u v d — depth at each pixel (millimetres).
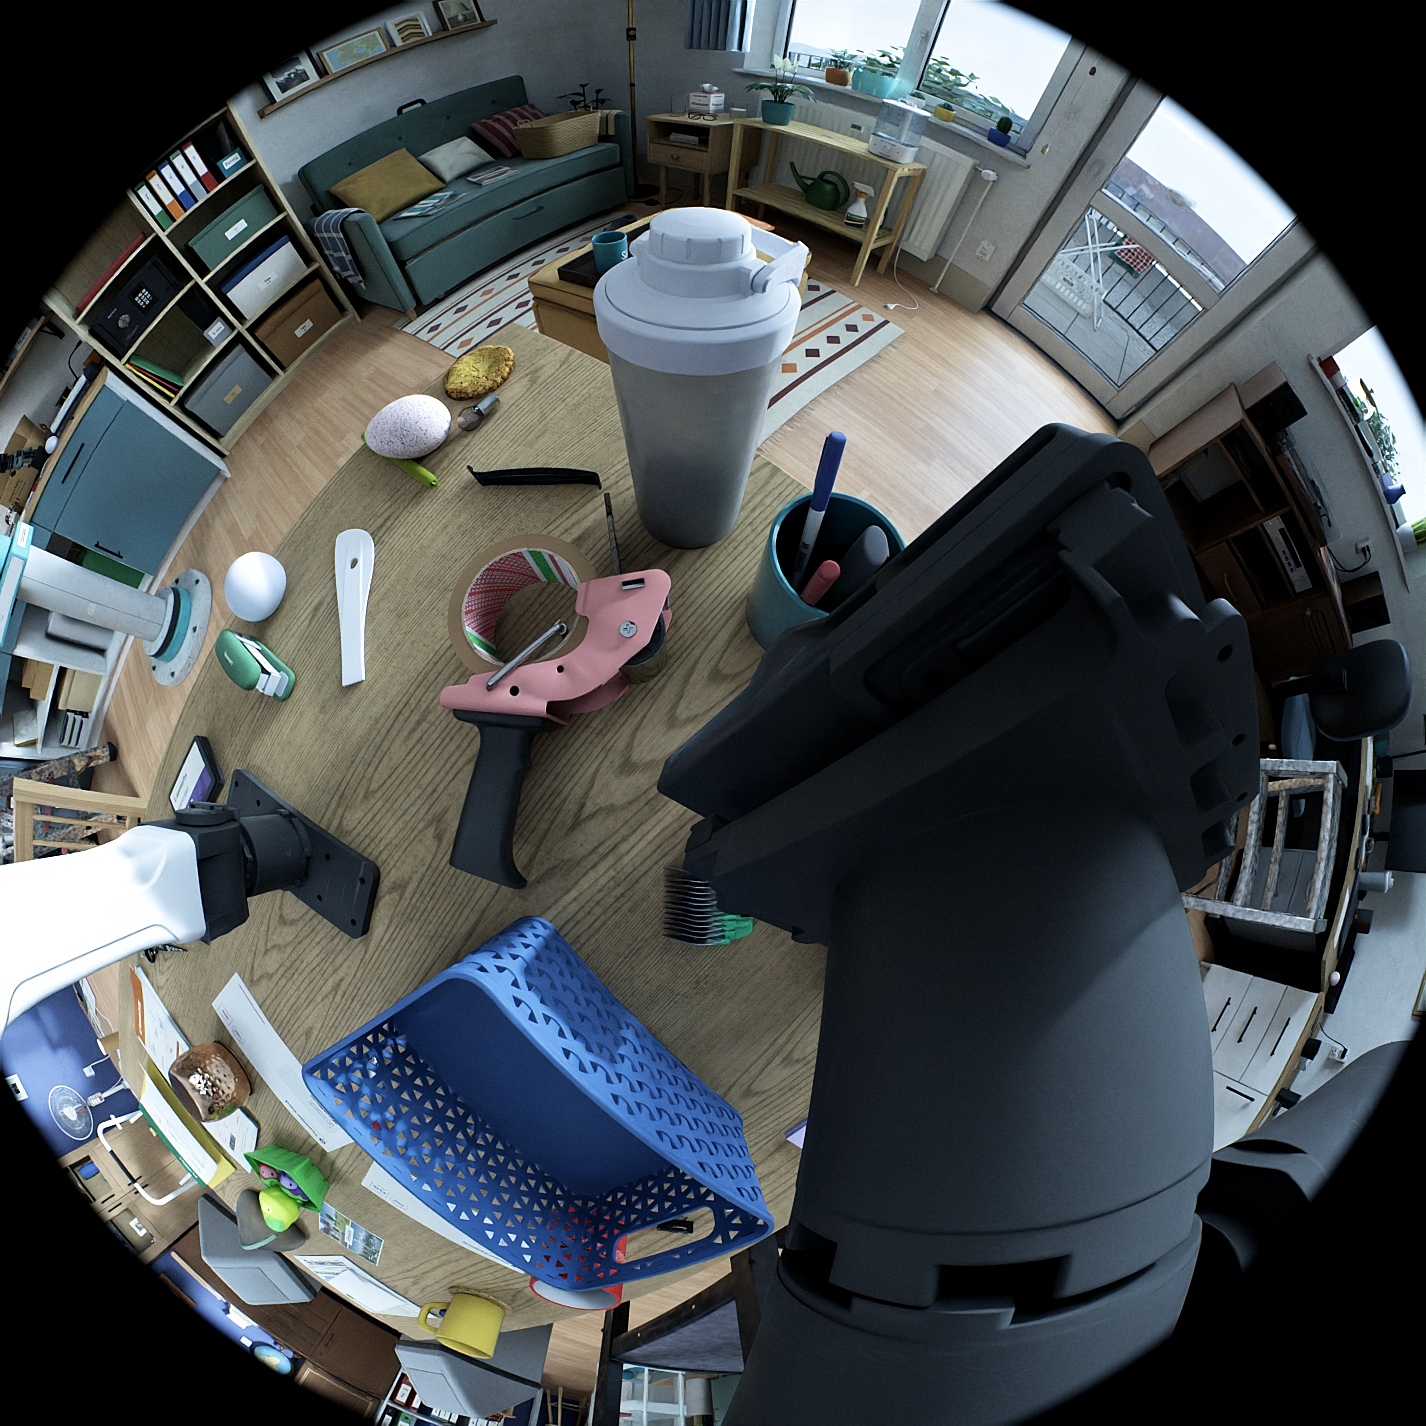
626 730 303
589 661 246
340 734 293
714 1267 838
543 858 292
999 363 1262
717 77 591
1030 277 1006
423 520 314
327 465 1091
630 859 294
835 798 55
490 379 321
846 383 1186
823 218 1048
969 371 1239
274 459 1090
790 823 61
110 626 631
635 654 248
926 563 51
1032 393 1253
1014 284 1095
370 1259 201
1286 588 756
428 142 595
